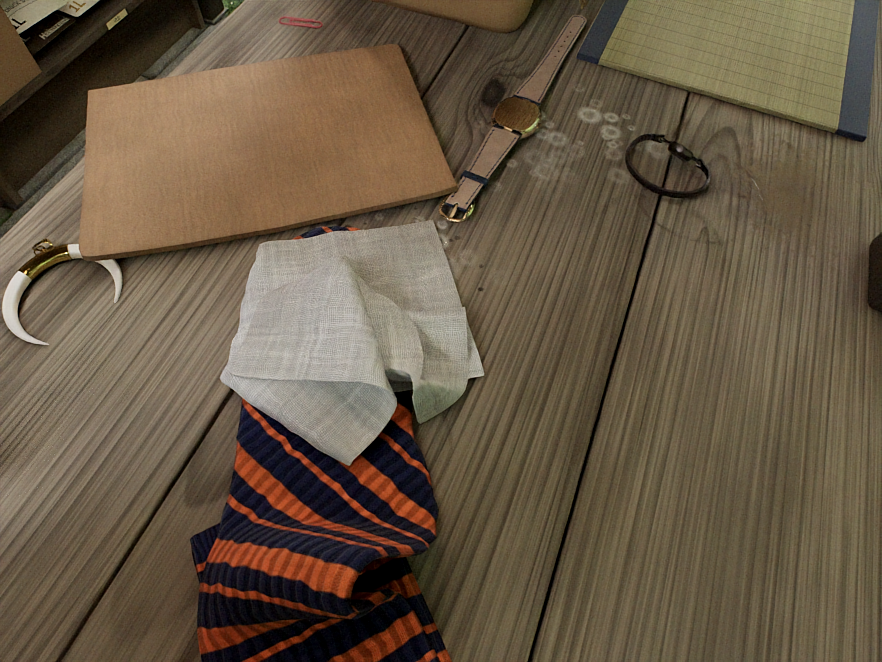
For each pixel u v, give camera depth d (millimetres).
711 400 288
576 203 352
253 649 220
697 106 401
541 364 296
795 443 278
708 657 231
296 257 314
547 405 284
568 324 308
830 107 398
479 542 251
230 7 1861
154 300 308
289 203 337
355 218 341
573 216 347
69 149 1523
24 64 1326
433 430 276
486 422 279
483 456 270
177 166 349
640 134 385
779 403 289
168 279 315
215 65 408
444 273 319
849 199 361
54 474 260
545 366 295
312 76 393
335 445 254
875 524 260
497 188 356
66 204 340
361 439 257
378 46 412
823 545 255
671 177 366
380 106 380
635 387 291
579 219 346
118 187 337
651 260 332
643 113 396
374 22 439
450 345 291
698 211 352
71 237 328
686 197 354
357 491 251
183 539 248
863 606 243
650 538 254
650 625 237
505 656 229
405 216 343
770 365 299
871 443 279
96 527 249
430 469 266
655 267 329
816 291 324
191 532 249
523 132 370
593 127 387
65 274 315
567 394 288
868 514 262
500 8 417
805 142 386
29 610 233
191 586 239
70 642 230
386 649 223
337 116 374
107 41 1537
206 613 223
